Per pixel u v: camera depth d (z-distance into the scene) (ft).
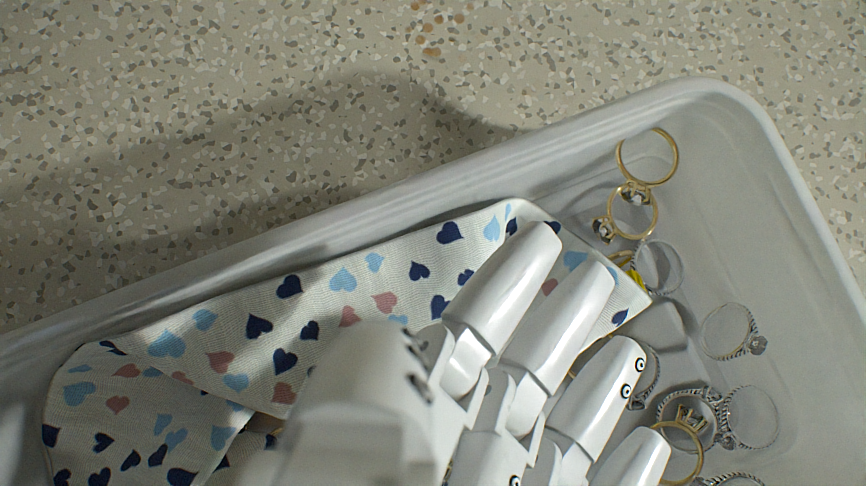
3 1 0.686
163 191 0.664
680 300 0.688
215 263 0.655
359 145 0.689
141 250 0.652
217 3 0.705
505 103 0.711
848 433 0.677
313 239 0.668
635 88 0.727
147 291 0.645
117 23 0.692
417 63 0.711
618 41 0.736
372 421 0.167
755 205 0.714
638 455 0.462
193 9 0.701
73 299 0.638
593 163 0.707
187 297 0.647
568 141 0.709
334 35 0.709
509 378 0.407
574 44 0.731
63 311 0.635
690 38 0.744
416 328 0.567
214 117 0.682
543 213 0.638
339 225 0.672
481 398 0.377
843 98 0.745
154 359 0.509
